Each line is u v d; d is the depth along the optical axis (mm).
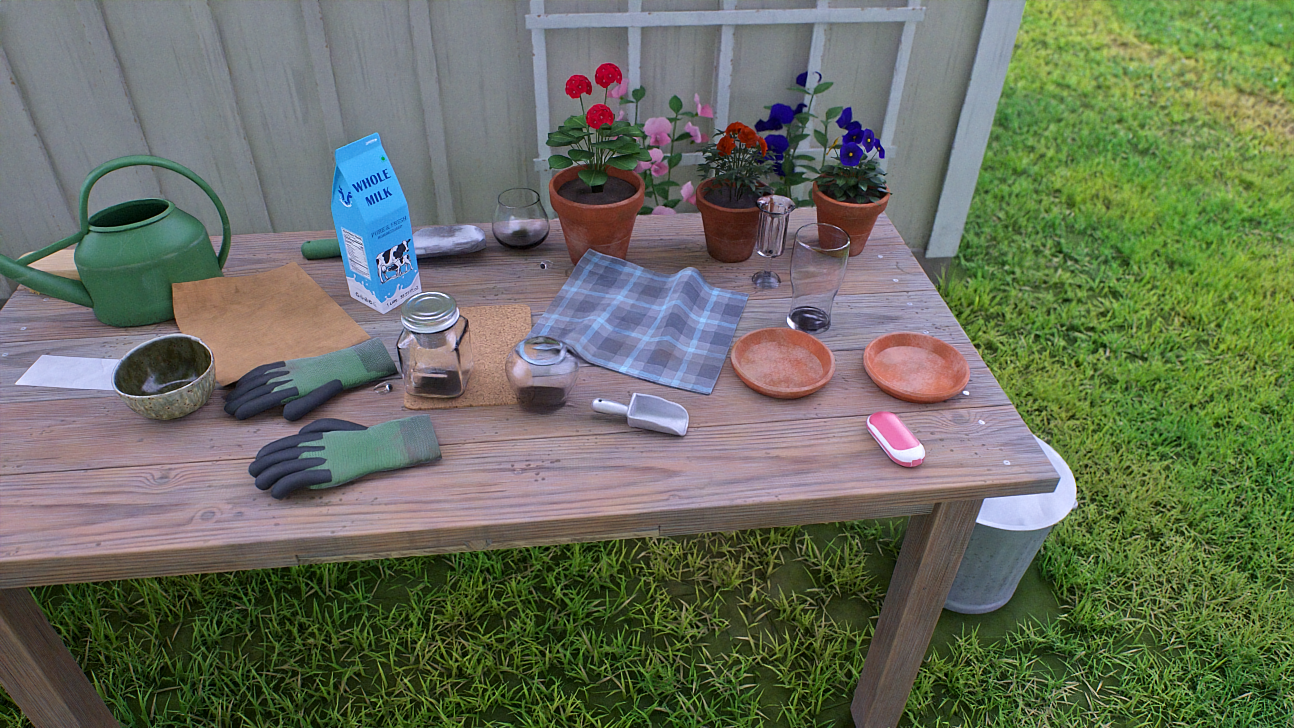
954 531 1272
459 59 2213
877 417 1189
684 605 1855
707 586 1900
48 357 1293
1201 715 1677
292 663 1696
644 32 2226
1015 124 3762
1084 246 2997
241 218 2411
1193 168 3491
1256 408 2381
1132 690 1704
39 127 2189
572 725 1649
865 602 1875
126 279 1304
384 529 1054
